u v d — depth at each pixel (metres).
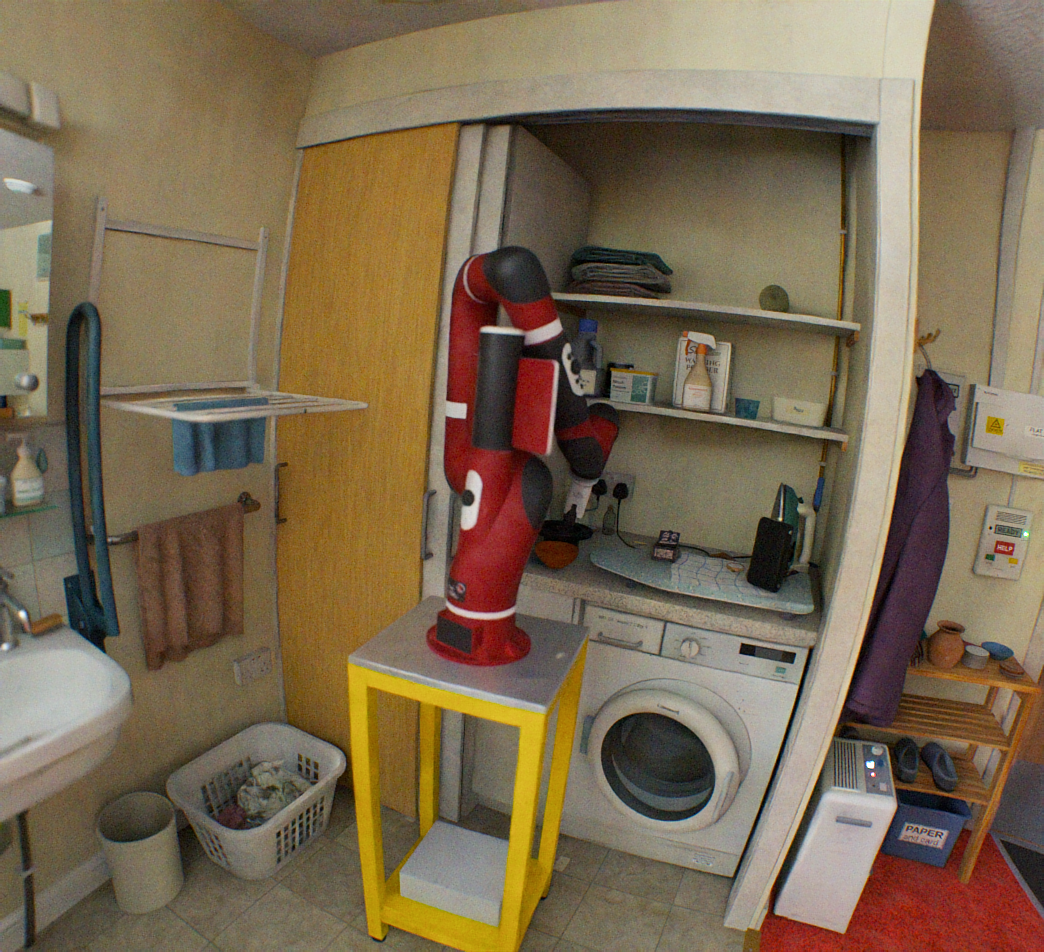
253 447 1.363
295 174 1.636
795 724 1.318
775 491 1.915
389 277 1.550
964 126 1.456
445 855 1.356
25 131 0.940
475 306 1.271
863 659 1.259
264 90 1.434
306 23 1.340
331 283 1.629
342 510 1.707
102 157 1.074
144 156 1.166
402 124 1.454
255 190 1.521
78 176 1.038
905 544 1.230
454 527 1.636
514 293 1.126
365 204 1.555
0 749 0.900
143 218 1.214
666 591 1.578
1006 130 1.436
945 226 1.562
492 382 1.105
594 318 2.081
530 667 1.149
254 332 1.627
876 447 1.127
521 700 1.026
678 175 1.893
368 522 1.674
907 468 1.248
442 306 1.533
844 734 1.739
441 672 1.095
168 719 1.489
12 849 1.098
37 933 1.162
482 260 1.179
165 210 1.267
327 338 1.655
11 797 0.752
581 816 1.741
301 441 1.739
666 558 1.647
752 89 1.110
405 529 1.627
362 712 1.123
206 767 1.541
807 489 1.872
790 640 1.379
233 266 1.522
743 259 1.855
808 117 1.085
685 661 1.545
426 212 1.484
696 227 1.899
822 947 1.293
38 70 0.945
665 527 2.078
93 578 1.235
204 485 1.568
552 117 1.370
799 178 1.735
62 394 1.115
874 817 1.243
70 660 1.048
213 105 1.299
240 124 1.399
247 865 1.350
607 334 2.071
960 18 1.056
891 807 1.226
